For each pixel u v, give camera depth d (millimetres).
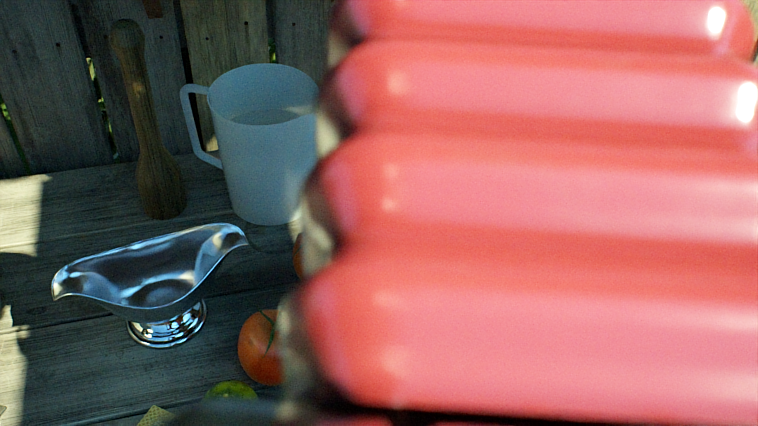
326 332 81
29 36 978
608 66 105
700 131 103
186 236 872
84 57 1022
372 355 78
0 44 975
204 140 1168
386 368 78
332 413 76
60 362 847
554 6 118
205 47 1055
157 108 1105
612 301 79
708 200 91
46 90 1038
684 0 117
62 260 962
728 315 79
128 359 852
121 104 1084
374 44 109
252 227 1016
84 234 1000
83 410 803
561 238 90
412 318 79
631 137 102
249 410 75
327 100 111
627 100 104
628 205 91
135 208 1036
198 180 1083
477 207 91
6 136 1071
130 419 797
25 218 1016
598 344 78
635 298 79
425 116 103
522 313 79
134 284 880
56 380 829
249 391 773
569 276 81
